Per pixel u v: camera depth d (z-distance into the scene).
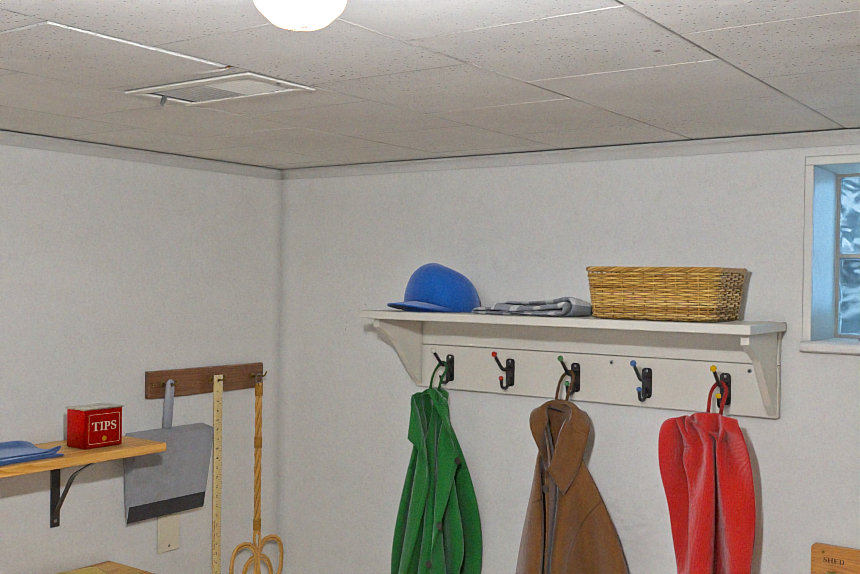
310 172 2.799
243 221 2.758
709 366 2.119
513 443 2.425
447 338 2.514
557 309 2.206
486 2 1.115
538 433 2.226
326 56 1.396
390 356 2.646
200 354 2.640
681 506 2.097
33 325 2.239
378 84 1.593
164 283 2.538
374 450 2.678
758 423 2.078
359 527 2.708
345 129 2.074
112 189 2.404
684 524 2.095
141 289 2.480
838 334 2.167
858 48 1.302
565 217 2.342
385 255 2.656
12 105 1.840
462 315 2.228
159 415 2.532
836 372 1.988
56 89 1.674
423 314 2.290
